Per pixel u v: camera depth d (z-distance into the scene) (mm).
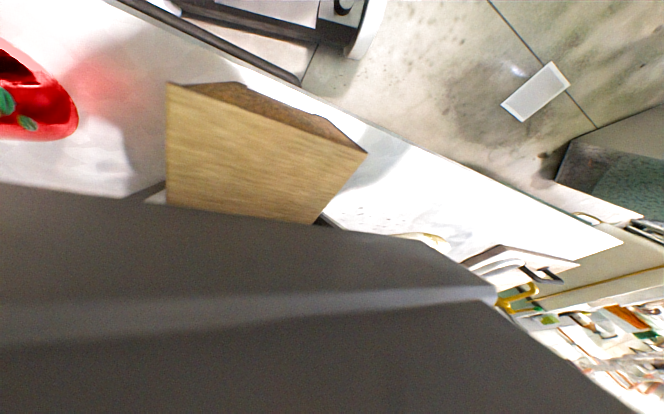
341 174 61
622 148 991
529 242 309
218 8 471
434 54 742
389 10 632
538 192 1559
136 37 78
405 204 188
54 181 121
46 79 82
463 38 716
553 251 360
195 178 55
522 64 812
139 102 95
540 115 1013
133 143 110
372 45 695
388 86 806
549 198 1652
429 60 755
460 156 1154
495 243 293
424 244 58
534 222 257
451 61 768
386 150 137
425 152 143
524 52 779
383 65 747
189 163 51
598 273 823
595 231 312
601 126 1126
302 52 683
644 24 761
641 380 781
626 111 1069
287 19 496
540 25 718
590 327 1092
